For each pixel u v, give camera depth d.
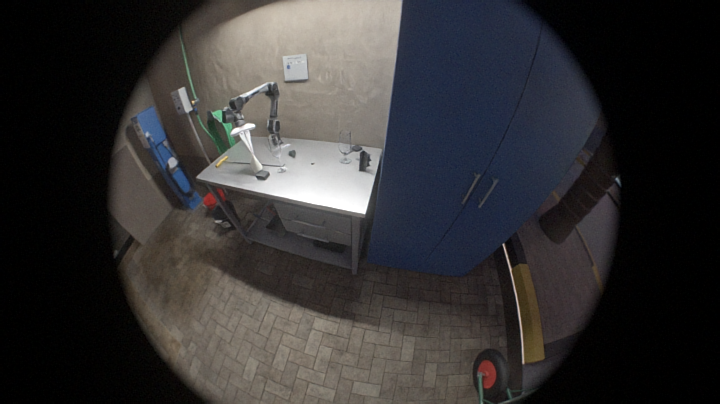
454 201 0.774
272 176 0.887
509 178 0.610
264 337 0.968
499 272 1.423
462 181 0.686
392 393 0.760
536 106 0.383
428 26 0.333
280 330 1.033
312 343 0.996
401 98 0.514
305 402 0.673
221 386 0.594
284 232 1.454
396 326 1.120
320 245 1.418
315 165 0.973
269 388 0.699
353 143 1.178
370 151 1.115
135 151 0.984
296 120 1.120
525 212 0.707
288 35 0.701
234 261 1.372
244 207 1.859
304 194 0.800
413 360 0.933
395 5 0.534
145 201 1.242
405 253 1.202
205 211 1.756
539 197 0.621
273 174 0.900
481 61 0.361
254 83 0.940
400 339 1.049
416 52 0.398
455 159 0.624
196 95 1.017
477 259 1.098
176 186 1.396
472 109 0.476
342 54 0.769
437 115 0.525
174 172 1.378
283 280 1.320
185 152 1.609
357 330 1.093
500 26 0.262
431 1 0.275
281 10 0.583
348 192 0.825
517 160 0.544
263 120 1.154
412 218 0.920
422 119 0.549
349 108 1.001
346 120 1.064
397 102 0.526
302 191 0.814
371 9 0.568
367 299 1.269
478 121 0.497
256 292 1.209
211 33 0.632
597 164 0.836
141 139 0.919
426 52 0.391
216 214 1.522
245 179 0.862
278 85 0.943
